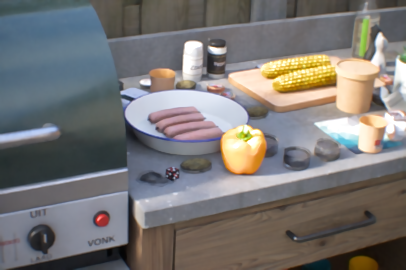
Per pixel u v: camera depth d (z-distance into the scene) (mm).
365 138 1754
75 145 1473
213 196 1580
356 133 1850
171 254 1621
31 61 1456
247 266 1722
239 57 2219
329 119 1919
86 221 1527
